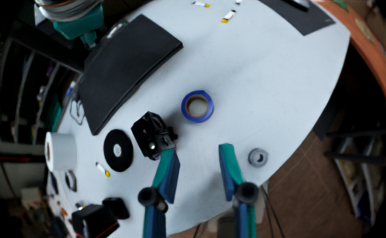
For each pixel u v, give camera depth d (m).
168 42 0.245
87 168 0.278
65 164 0.251
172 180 0.084
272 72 0.203
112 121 0.274
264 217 0.672
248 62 0.218
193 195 0.197
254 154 0.173
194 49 0.253
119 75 0.261
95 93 0.274
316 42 0.182
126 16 0.386
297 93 0.184
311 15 0.189
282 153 0.174
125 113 0.266
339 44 0.156
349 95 0.549
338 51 0.157
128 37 0.276
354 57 0.333
